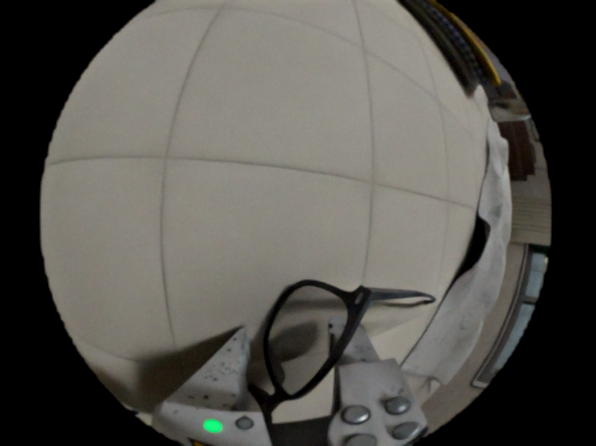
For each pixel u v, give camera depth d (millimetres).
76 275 56
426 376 202
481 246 217
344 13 112
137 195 73
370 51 122
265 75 93
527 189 1031
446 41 166
